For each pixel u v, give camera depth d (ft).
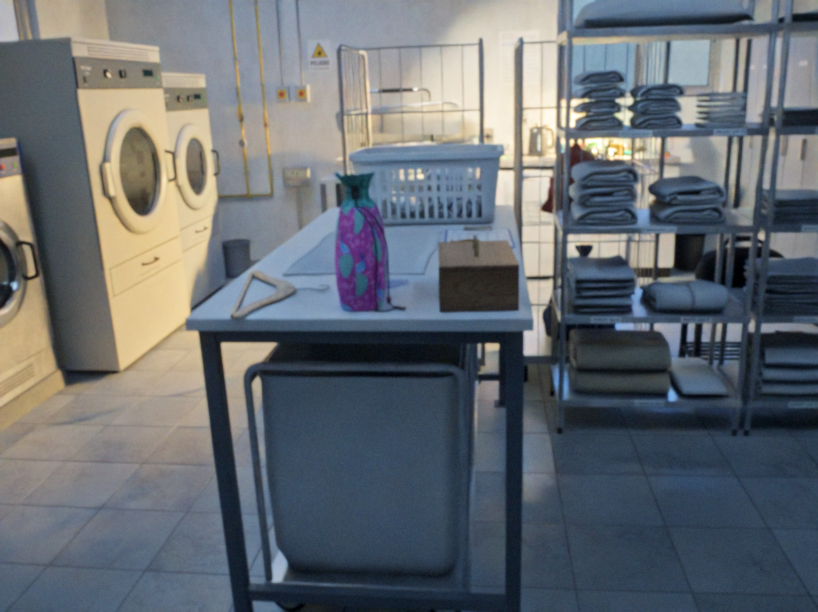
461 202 9.138
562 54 10.025
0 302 10.622
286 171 18.844
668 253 17.132
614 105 8.886
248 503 8.446
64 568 7.344
